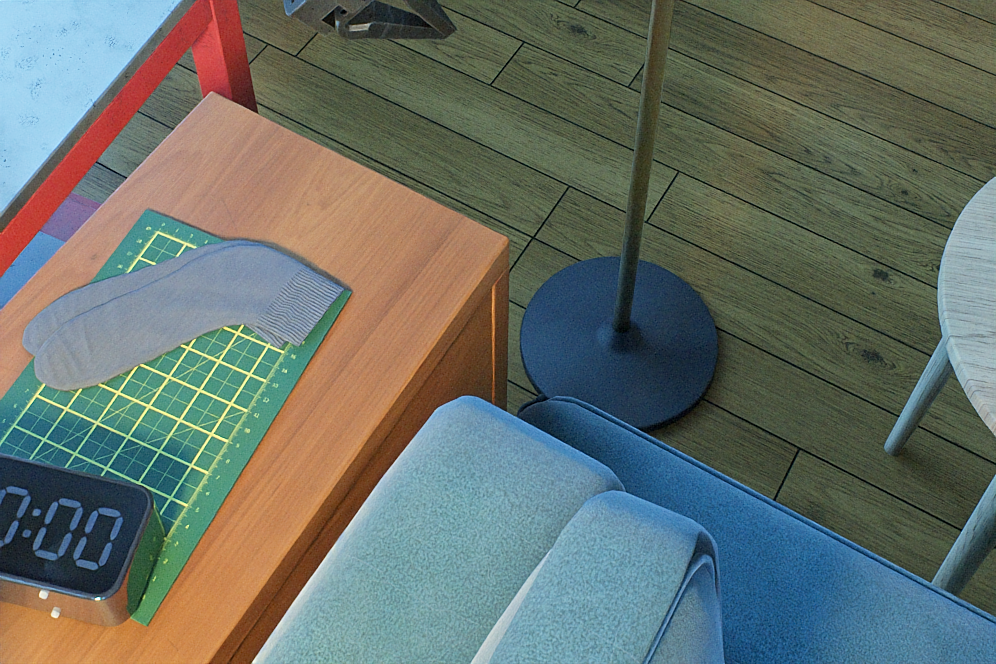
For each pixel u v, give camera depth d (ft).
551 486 2.593
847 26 7.169
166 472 2.831
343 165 3.354
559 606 2.299
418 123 6.714
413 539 2.518
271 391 2.952
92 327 3.027
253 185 3.312
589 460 2.662
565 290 6.041
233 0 4.139
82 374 2.961
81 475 2.668
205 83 4.338
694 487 3.267
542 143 6.646
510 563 2.492
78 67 3.701
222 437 2.882
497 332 3.445
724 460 5.611
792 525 3.223
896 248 6.286
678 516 2.447
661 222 6.359
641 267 6.128
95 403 2.928
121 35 3.777
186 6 3.896
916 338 5.986
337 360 3.013
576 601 2.300
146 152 6.577
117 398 2.936
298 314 3.056
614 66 6.969
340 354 3.022
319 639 2.401
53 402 2.928
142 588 2.653
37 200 3.530
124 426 2.895
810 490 5.534
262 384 2.962
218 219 3.247
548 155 6.600
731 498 3.258
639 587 2.299
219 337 3.034
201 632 2.635
